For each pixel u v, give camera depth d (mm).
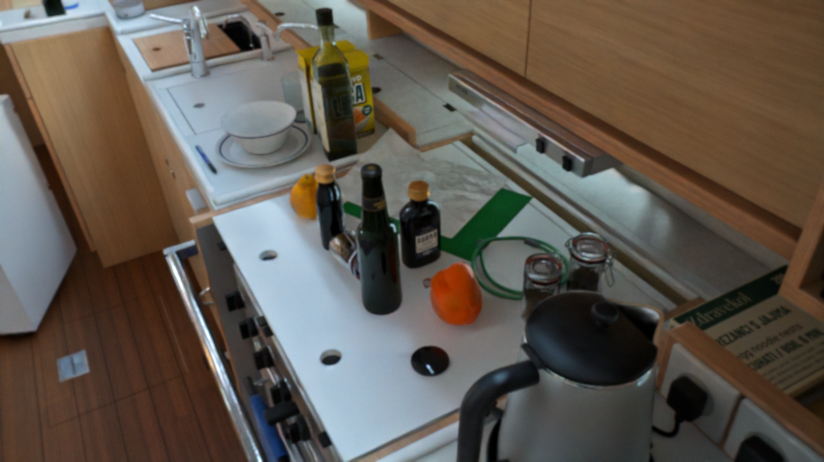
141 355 2163
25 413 1996
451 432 769
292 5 2110
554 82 1022
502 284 999
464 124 1410
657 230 1081
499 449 710
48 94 2141
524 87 1080
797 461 648
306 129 1397
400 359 886
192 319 1042
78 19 2082
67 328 2282
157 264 2545
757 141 742
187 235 2063
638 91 874
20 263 2158
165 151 1779
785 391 758
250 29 1860
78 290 2442
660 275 1006
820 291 650
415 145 1348
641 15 831
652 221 1102
